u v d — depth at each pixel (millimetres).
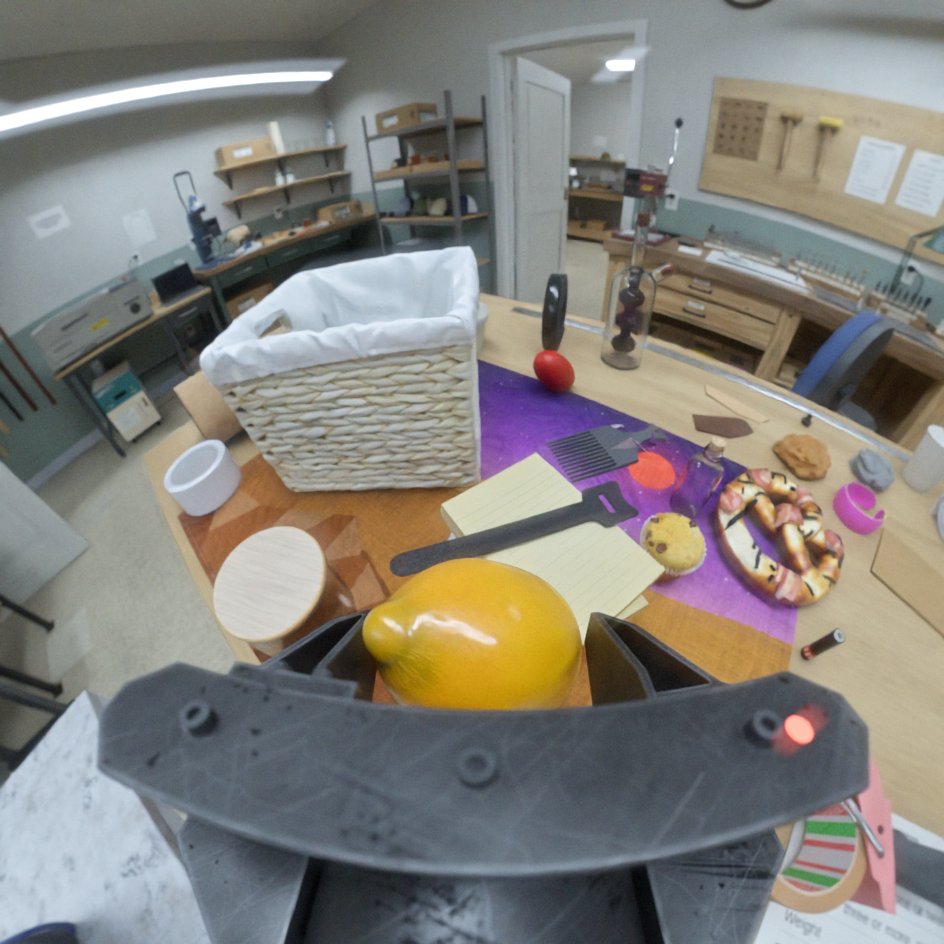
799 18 628
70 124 1074
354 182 2865
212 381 280
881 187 839
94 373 1990
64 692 864
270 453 370
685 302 1395
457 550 258
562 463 430
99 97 923
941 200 689
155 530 1501
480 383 565
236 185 2232
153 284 1880
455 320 256
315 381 291
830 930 89
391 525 383
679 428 470
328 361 274
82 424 2034
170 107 1485
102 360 2010
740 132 1105
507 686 83
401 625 85
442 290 455
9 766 589
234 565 253
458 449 366
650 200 1293
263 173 2348
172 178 1804
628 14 985
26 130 902
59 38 706
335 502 409
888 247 966
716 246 1368
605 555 250
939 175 645
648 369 582
